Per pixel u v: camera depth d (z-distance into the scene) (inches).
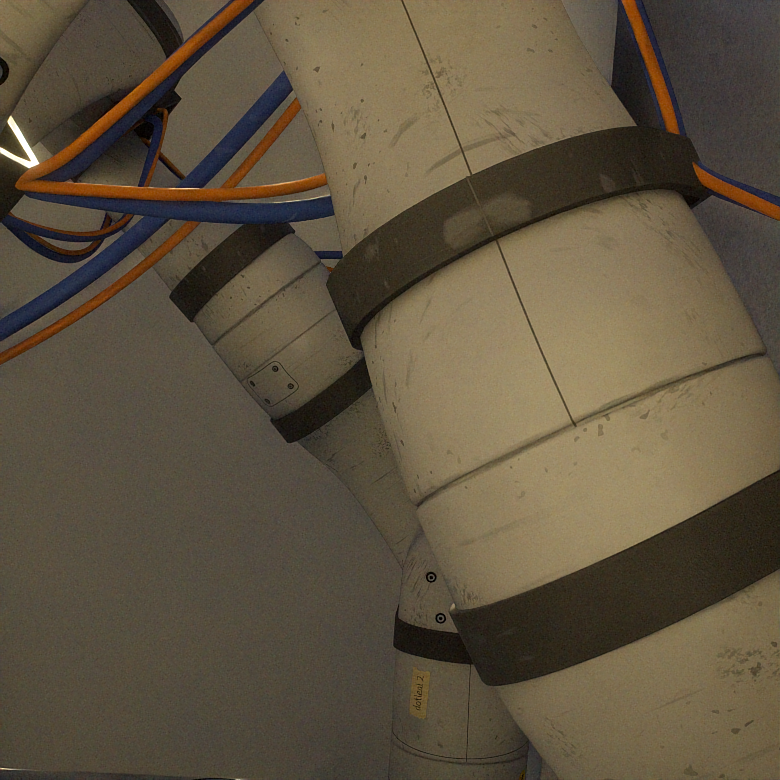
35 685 68.99
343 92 19.39
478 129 18.29
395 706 50.08
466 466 17.06
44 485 68.25
